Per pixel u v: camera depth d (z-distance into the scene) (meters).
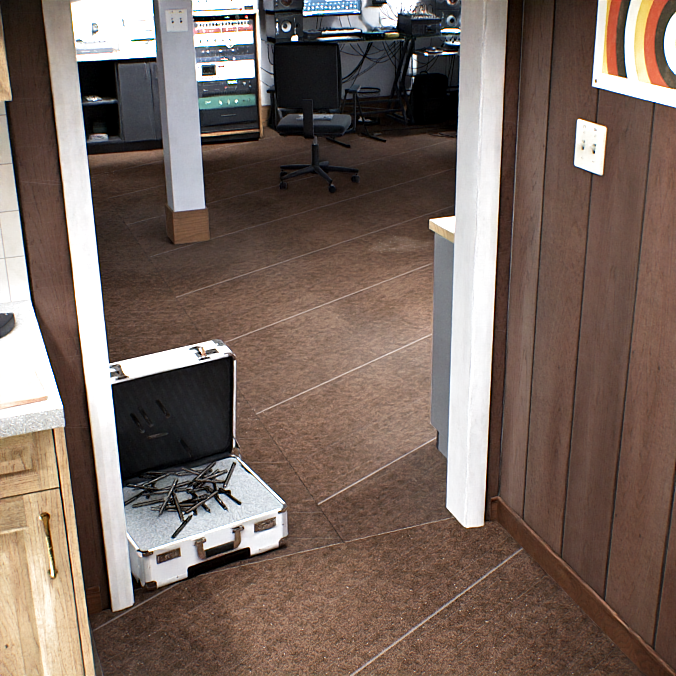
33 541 2.023
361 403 3.969
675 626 2.406
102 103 8.005
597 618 2.713
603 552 2.655
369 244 5.850
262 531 3.017
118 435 3.069
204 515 3.001
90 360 2.535
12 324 2.267
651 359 2.346
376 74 9.276
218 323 4.764
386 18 9.123
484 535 3.121
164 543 2.870
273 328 4.696
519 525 3.054
